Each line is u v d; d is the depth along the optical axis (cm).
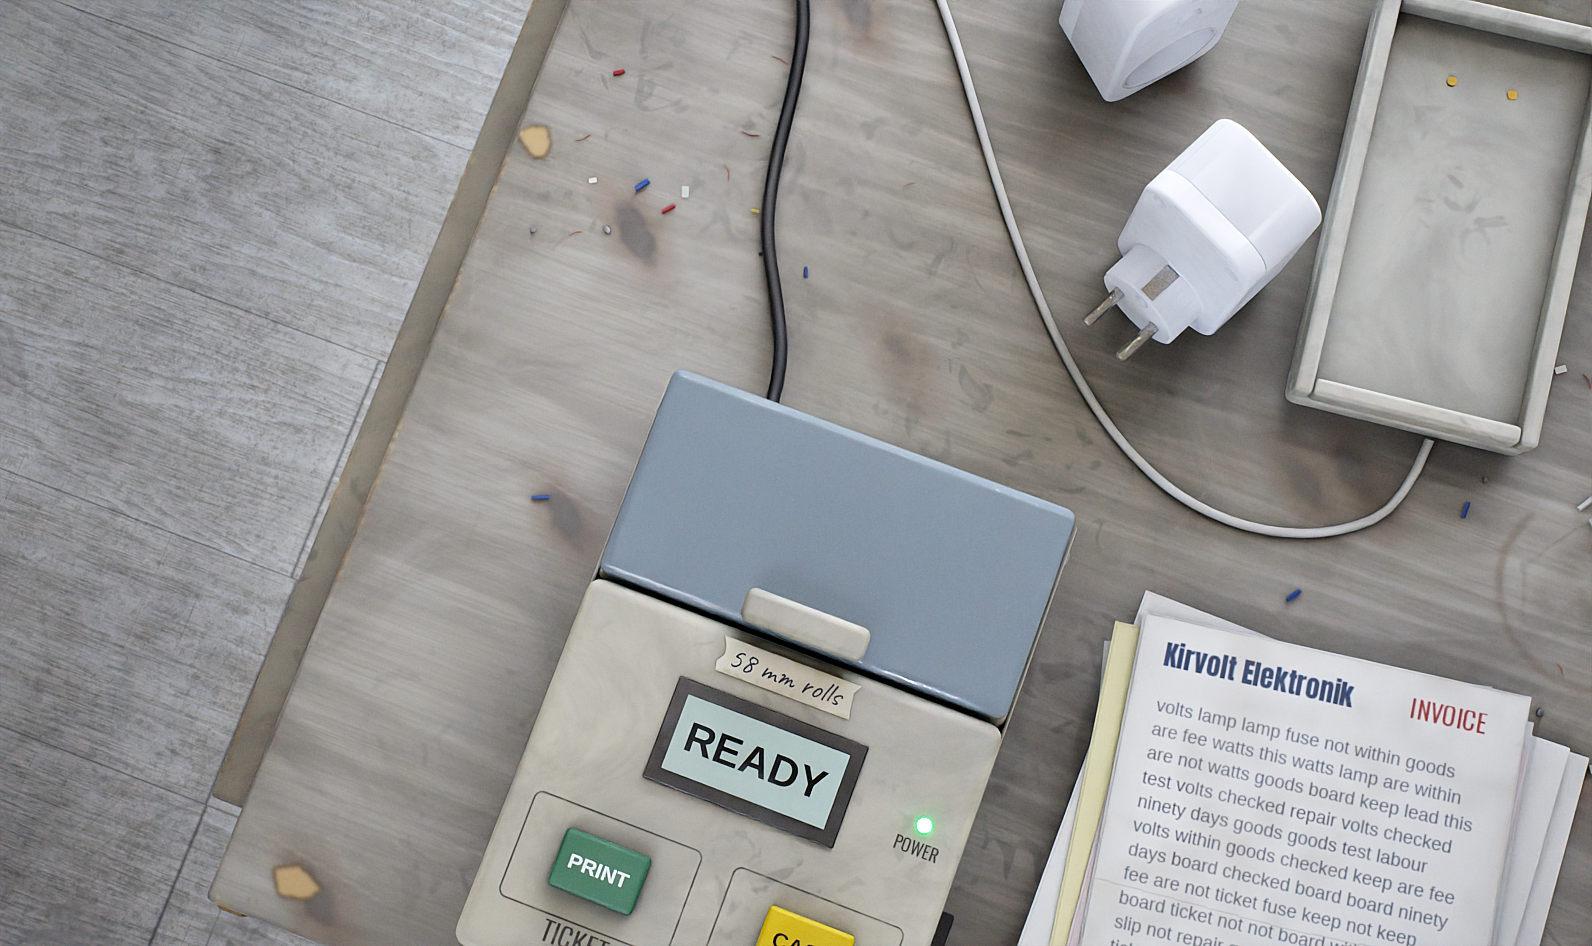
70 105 194.6
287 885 89.3
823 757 76.8
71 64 195.2
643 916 76.2
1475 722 87.2
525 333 92.8
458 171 192.9
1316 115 93.6
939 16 94.7
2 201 193.4
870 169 93.6
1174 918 86.3
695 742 77.0
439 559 91.4
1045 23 94.5
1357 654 89.9
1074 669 90.0
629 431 92.0
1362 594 90.3
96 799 184.8
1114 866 86.7
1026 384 92.0
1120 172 93.4
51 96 194.8
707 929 76.1
